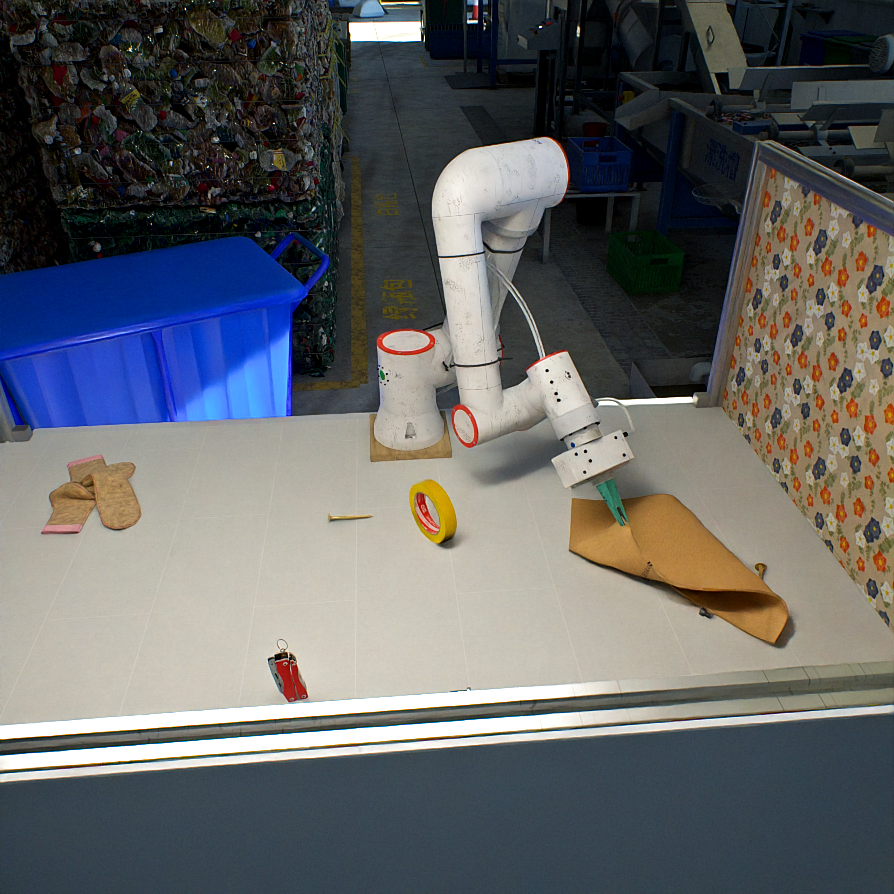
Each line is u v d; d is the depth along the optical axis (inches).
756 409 65.41
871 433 50.07
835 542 54.77
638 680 17.15
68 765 15.49
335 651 47.95
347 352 160.74
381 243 216.84
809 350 56.83
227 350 109.28
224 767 15.47
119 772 15.35
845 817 18.28
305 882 17.80
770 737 16.45
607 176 199.60
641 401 73.39
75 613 50.76
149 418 109.17
